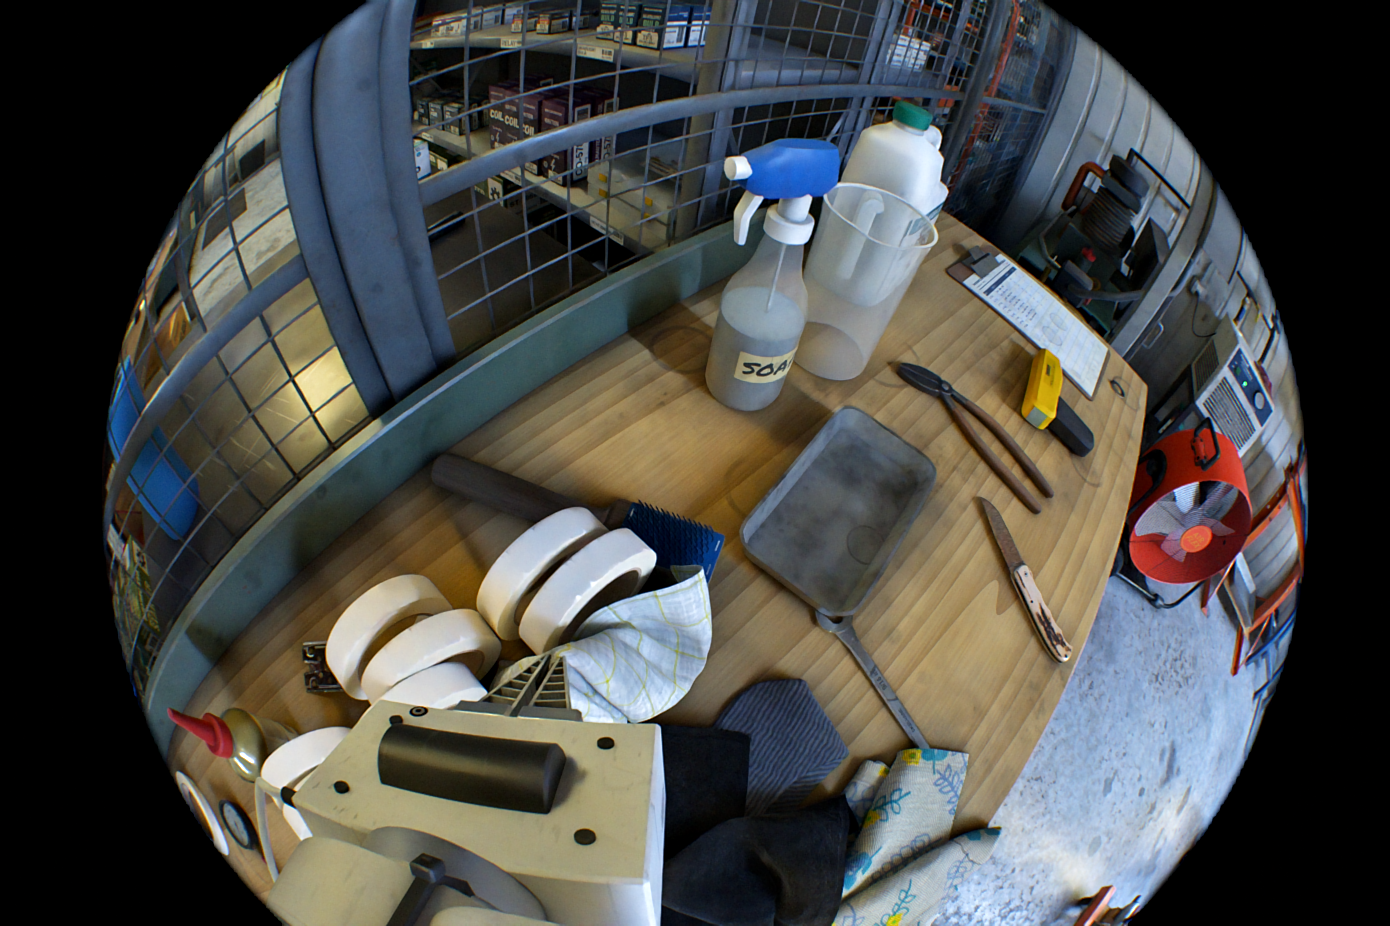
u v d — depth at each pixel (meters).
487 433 0.500
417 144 0.669
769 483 0.514
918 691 0.431
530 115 0.775
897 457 0.529
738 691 0.416
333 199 0.245
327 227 0.270
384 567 0.419
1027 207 1.959
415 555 0.430
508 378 0.485
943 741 0.410
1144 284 0.922
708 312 0.619
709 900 0.297
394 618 0.308
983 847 0.340
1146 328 0.994
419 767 0.133
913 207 0.464
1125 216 0.908
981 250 0.821
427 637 0.297
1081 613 0.490
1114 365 0.752
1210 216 0.406
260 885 0.192
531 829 0.124
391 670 0.281
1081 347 0.739
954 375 0.634
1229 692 1.384
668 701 0.378
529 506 0.442
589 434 0.514
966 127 0.948
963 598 0.482
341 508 0.404
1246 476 1.554
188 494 0.381
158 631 0.536
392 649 0.286
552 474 0.488
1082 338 0.756
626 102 1.034
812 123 0.798
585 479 0.490
